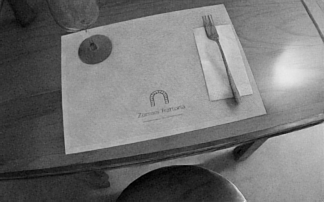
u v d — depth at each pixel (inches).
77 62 22.02
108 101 20.41
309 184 43.79
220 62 21.05
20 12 22.75
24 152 19.09
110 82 21.05
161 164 47.54
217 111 19.59
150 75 21.08
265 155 46.86
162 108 19.92
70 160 18.72
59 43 23.01
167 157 19.50
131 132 19.33
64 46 22.79
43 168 18.55
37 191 46.29
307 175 44.53
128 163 18.63
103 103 20.37
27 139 19.52
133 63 21.61
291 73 20.48
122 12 23.91
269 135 19.63
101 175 42.58
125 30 23.01
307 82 20.08
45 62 22.30
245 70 20.72
